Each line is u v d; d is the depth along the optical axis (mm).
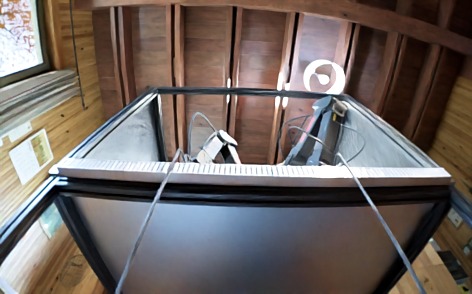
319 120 882
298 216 624
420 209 629
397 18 1698
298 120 2496
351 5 1673
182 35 1988
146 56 2142
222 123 2317
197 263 734
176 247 692
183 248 693
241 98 2374
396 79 2072
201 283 801
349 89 2317
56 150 1690
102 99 2347
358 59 2158
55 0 1362
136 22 1974
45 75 1380
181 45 1998
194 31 2040
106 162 558
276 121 2309
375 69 2202
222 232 654
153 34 2039
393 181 553
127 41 1966
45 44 1433
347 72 2057
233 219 627
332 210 616
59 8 1449
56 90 1474
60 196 547
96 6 1642
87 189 530
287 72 2069
